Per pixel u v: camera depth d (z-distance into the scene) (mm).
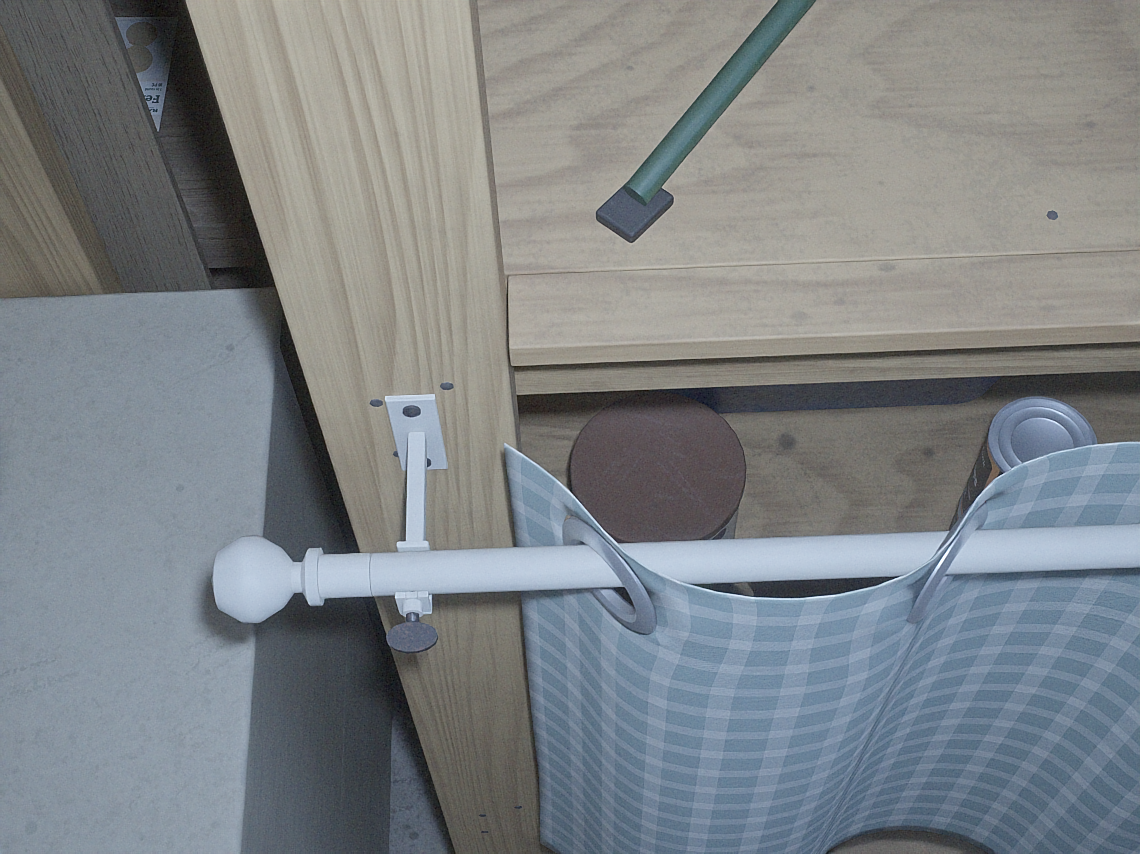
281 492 1248
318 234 606
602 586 692
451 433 740
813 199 713
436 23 511
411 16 508
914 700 934
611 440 1195
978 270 692
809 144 729
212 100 1335
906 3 770
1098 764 967
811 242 702
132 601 1067
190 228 1258
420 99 542
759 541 691
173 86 1344
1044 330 679
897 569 687
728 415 1392
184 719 1026
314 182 579
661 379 778
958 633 851
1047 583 807
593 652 796
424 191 585
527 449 1380
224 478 1112
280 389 1261
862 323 680
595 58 758
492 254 621
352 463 762
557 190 719
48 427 1136
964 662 897
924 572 667
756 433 1383
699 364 768
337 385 701
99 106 1127
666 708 782
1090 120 732
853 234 703
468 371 694
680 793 892
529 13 773
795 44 759
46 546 1089
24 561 1084
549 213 713
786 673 727
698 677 738
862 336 679
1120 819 998
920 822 1184
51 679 1041
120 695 1035
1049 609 836
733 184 719
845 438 1378
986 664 904
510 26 769
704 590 652
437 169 575
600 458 1188
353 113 547
